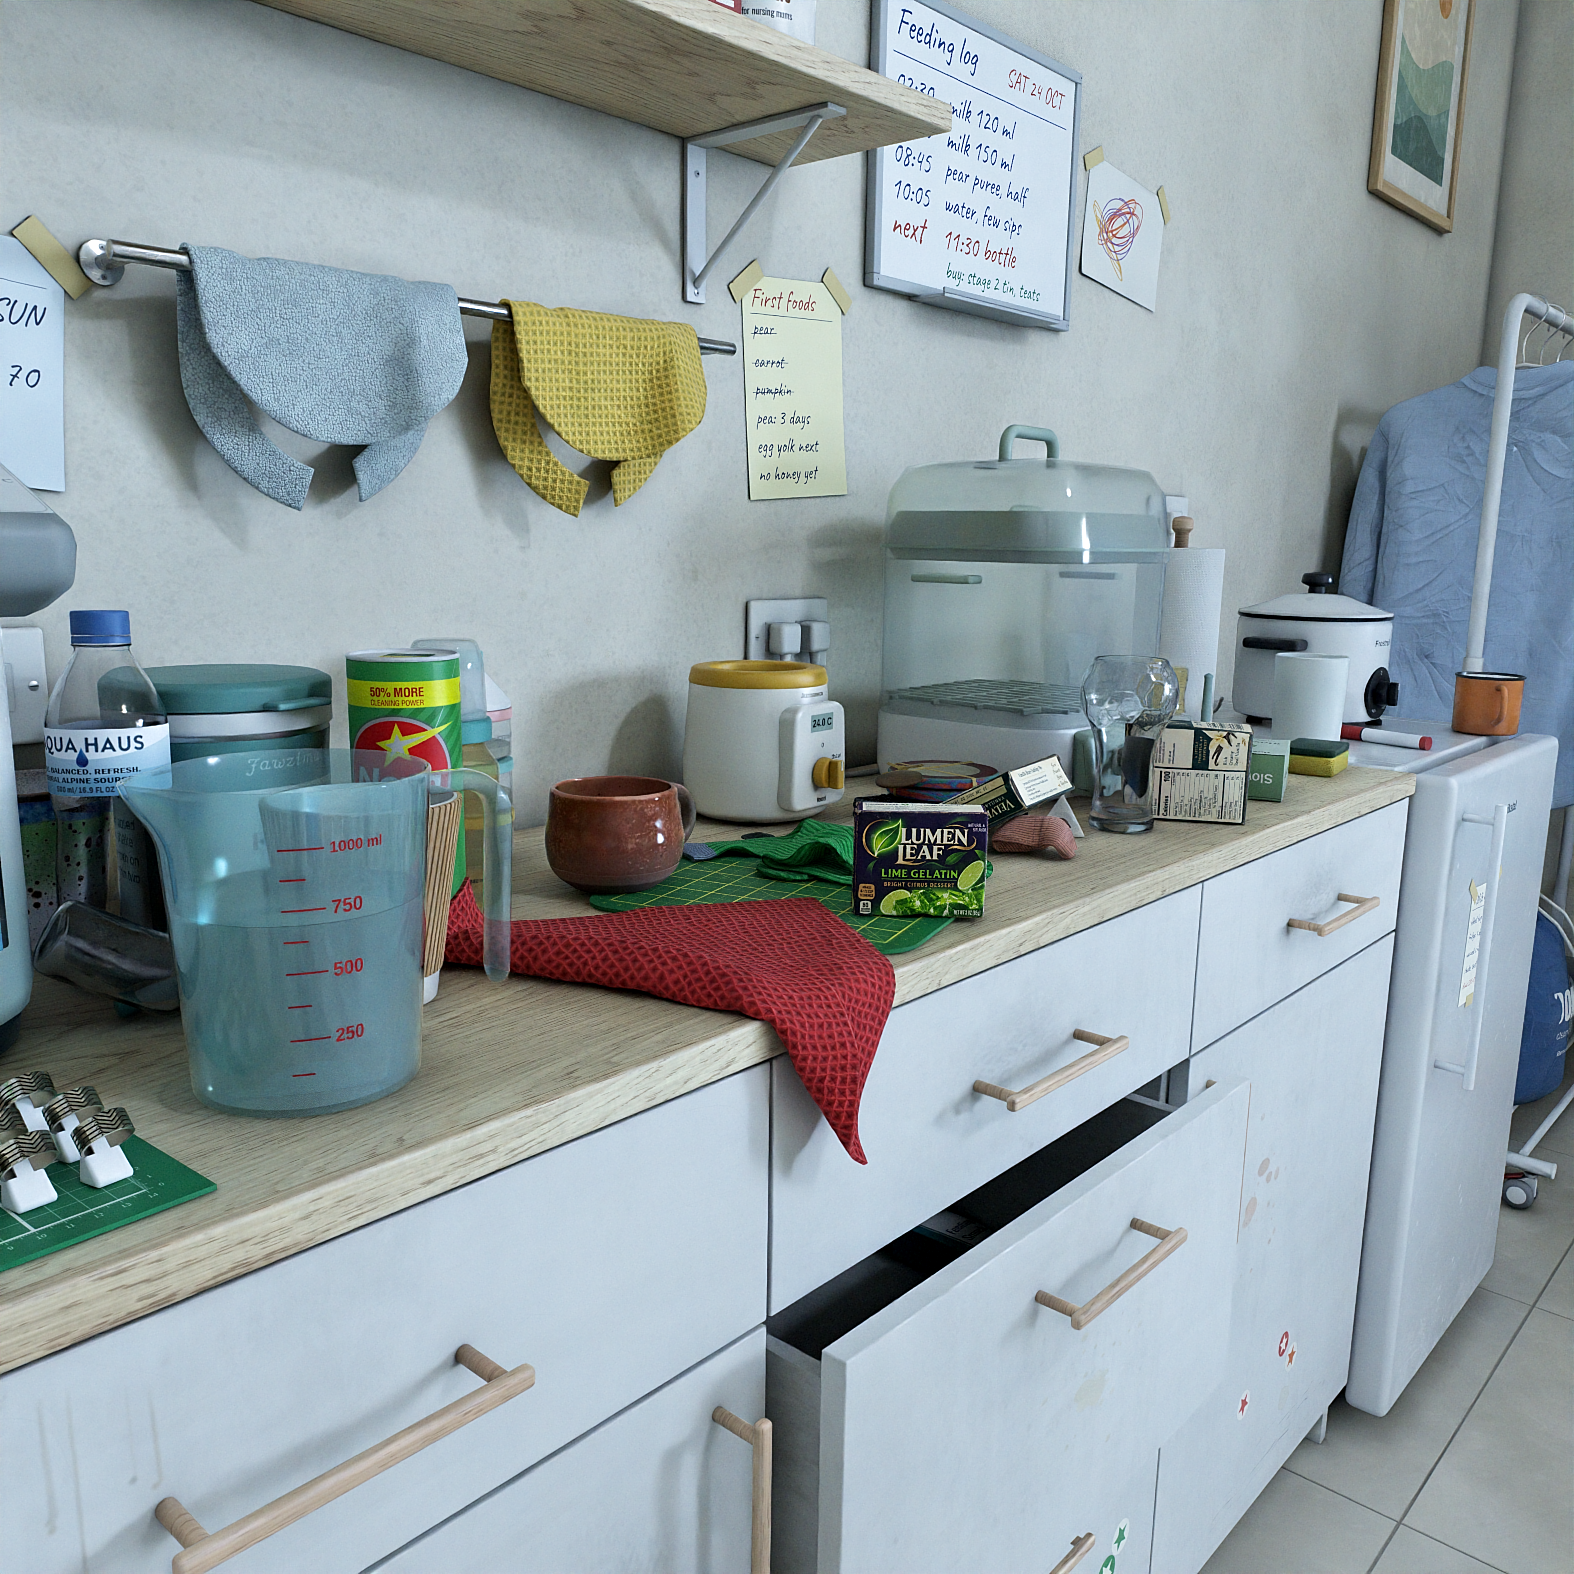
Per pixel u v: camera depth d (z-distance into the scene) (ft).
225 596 3.091
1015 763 4.153
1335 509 8.137
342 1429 1.798
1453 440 7.452
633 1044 2.200
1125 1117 3.794
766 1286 2.452
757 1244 2.413
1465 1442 5.490
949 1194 2.888
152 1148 1.785
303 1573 1.783
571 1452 2.131
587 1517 2.179
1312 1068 4.551
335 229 3.167
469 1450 1.971
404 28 3.090
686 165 3.923
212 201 2.947
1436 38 8.202
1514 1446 5.471
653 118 3.732
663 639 4.137
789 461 4.442
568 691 3.885
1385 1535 4.969
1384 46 7.647
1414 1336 5.576
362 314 3.024
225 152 2.954
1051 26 5.226
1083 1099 3.301
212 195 2.945
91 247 2.763
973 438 5.217
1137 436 6.185
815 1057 2.331
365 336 3.034
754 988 2.353
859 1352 2.390
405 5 2.953
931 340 4.933
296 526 3.196
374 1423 1.836
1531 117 9.459
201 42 2.884
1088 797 4.367
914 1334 2.516
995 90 4.957
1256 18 6.492
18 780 2.763
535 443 3.527
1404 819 4.936
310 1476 1.770
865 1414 2.428
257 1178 1.728
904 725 4.409
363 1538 1.849
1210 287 6.521
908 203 4.673
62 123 2.707
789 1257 2.490
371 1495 1.849
